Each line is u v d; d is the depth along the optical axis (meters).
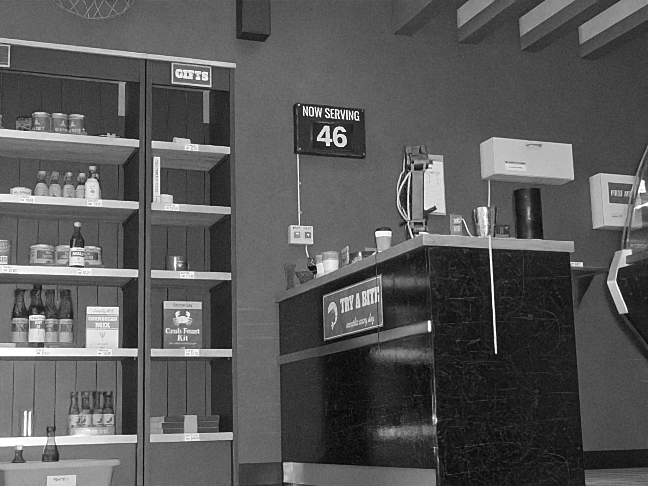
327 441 4.401
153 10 5.112
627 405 5.714
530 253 3.747
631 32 5.644
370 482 4.092
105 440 4.299
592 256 5.805
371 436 3.980
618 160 5.989
